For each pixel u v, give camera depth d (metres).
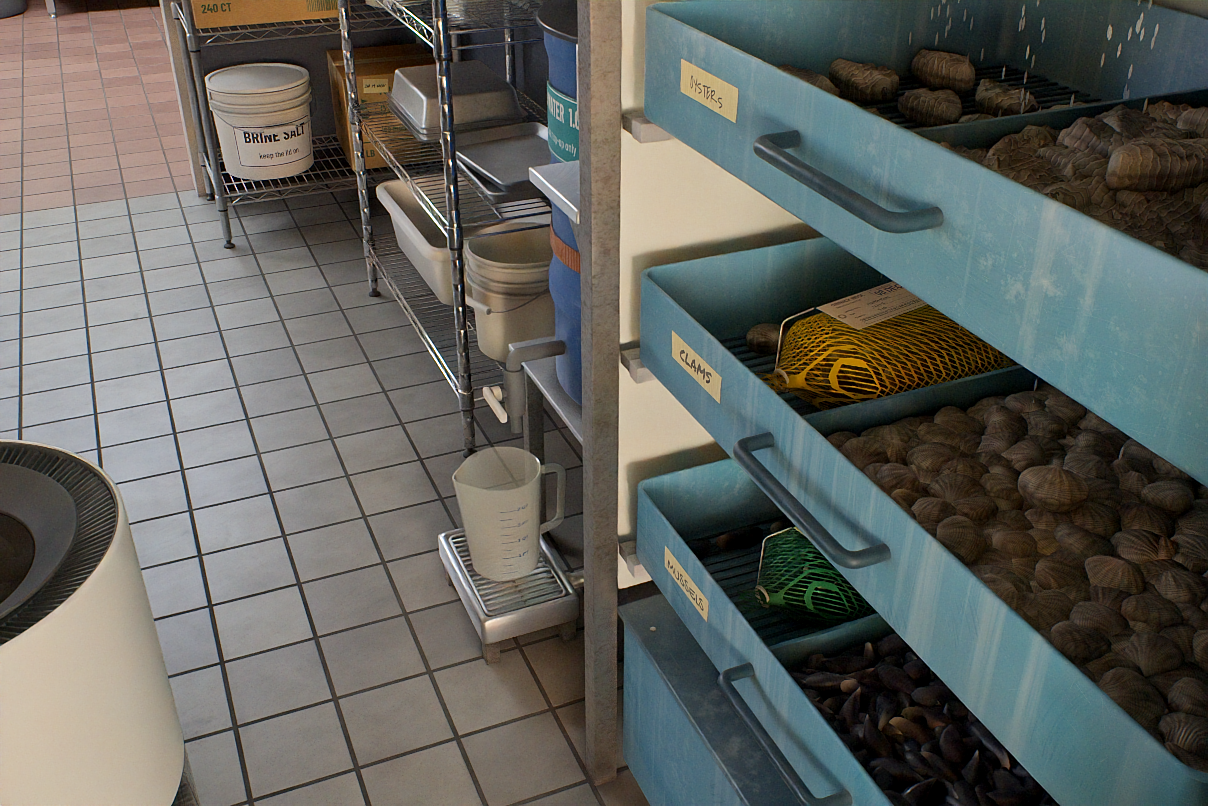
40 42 5.565
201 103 3.215
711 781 1.375
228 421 2.595
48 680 0.602
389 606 2.059
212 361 2.835
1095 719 0.735
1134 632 0.849
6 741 0.593
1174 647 0.825
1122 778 0.723
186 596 2.083
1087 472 1.015
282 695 1.873
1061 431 1.093
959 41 1.300
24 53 5.387
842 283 1.399
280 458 2.466
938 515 0.968
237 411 2.632
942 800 1.076
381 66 3.501
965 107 1.185
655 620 1.531
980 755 1.106
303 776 1.731
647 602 1.562
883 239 0.842
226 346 2.901
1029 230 0.702
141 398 2.683
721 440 1.163
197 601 2.071
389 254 3.390
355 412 2.628
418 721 1.824
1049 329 0.703
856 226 0.870
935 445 1.058
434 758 1.760
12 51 5.419
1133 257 0.632
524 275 2.372
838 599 1.330
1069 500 0.945
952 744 1.112
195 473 2.418
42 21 5.941
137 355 2.861
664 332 1.241
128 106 4.662
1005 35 1.317
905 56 1.281
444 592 2.091
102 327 2.992
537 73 2.939
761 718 1.208
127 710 0.665
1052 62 1.266
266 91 3.326
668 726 1.476
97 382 2.747
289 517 2.286
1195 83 1.105
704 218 1.347
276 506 2.318
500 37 3.152
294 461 2.457
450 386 2.728
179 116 4.547
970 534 0.942
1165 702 0.801
